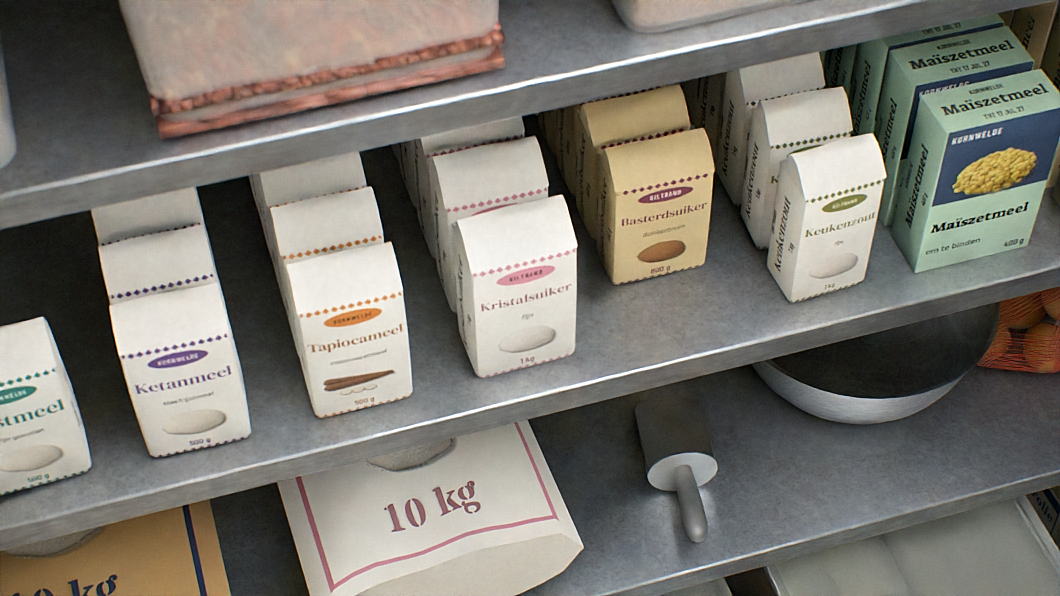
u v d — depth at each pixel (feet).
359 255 4.561
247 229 5.404
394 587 5.543
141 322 4.450
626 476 6.210
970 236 5.162
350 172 4.844
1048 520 7.976
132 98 4.011
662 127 5.060
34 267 5.311
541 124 5.627
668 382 5.068
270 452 4.810
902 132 5.064
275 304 5.187
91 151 3.891
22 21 4.213
